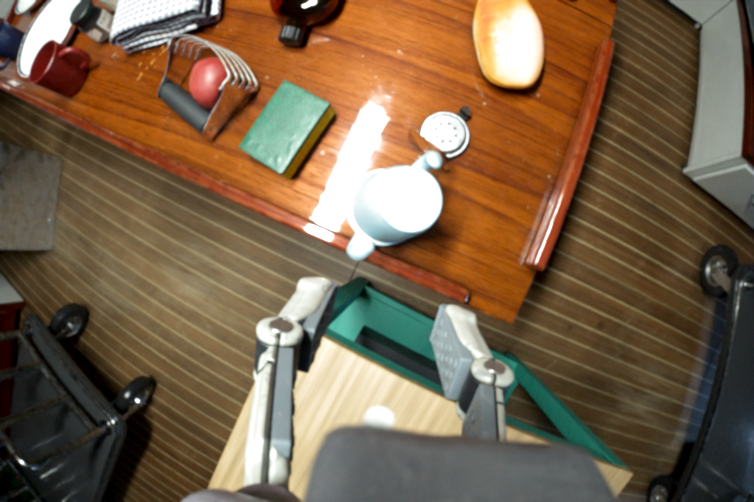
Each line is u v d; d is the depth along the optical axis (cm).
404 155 41.1
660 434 105.0
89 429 85.3
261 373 7.2
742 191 85.1
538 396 76.3
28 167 107.3
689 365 104.9
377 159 41.4
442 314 12.1
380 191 28.8
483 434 6.4
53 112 42.9
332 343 43.5
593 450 48.1
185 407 119.9
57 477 94.8
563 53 39.8
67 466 94.0
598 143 110.1
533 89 40.0
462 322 11.2
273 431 5.4
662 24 107.8
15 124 133.2
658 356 106.4
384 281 115.0
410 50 41.3
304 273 117.0
